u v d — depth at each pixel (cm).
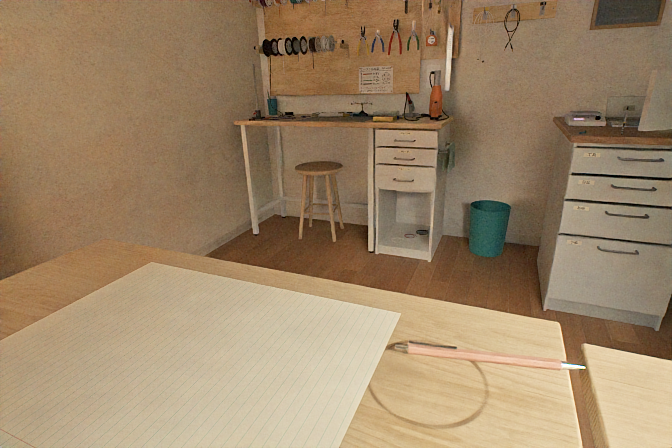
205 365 30.7
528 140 208.7
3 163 130.1
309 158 265.3
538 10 186.6
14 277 46.2
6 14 126.3
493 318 35.7
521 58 197.5
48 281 45.0
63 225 150.5
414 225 245.6
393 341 33.0
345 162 255.6
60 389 28.7
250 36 242.8
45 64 138.4
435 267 204.3
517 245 226.8
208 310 38.1
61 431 25.2
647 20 173.2
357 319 36.0
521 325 34.6
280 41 228.5
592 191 140.5
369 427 24.9
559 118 188.0
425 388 27.9
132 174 176.1
